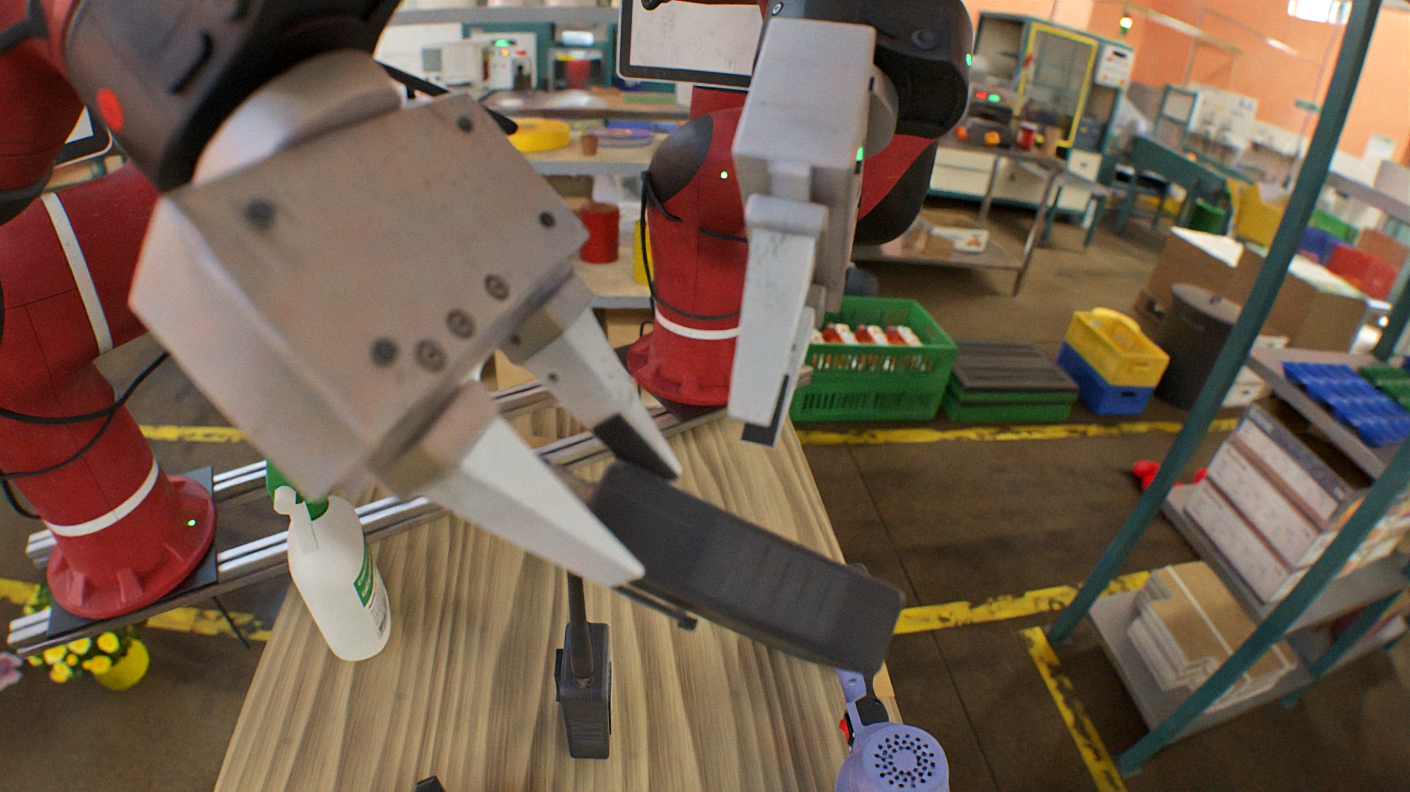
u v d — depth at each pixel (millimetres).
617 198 4142
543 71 4326
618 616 584
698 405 829
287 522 1680
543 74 4339
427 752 444
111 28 104
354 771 418
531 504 160
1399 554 1031
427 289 149
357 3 140
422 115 175
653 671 535
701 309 791
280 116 127
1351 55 653
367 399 123
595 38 4925
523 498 158
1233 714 1136
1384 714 1163
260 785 389
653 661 544
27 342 305
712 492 743
